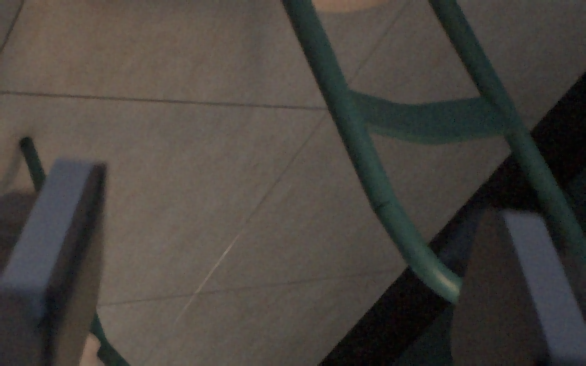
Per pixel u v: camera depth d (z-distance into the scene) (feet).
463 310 0.489
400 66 7.845
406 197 9.738
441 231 10.834
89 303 0.475
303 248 9.484
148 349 9.512
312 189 8.675
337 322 11.396
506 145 9.951
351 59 7.432
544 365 0.375
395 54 7.677
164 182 7.456
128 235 7.776
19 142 6.305
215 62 6.661
